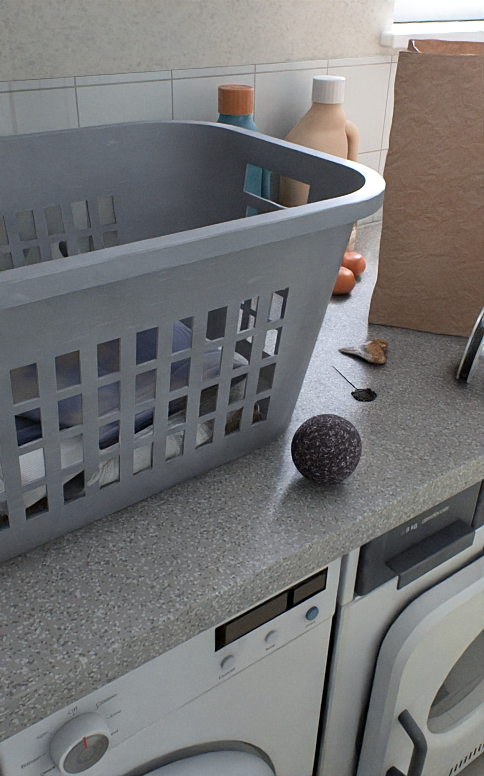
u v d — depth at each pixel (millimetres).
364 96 1253
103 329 528
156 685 656
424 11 1408
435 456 747
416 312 985
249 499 681
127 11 957
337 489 697
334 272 671
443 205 910
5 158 770
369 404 832
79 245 1056
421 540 843
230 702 754
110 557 611
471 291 949
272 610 715
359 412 816
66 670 515
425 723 1009
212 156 865
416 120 864
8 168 775
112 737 651
